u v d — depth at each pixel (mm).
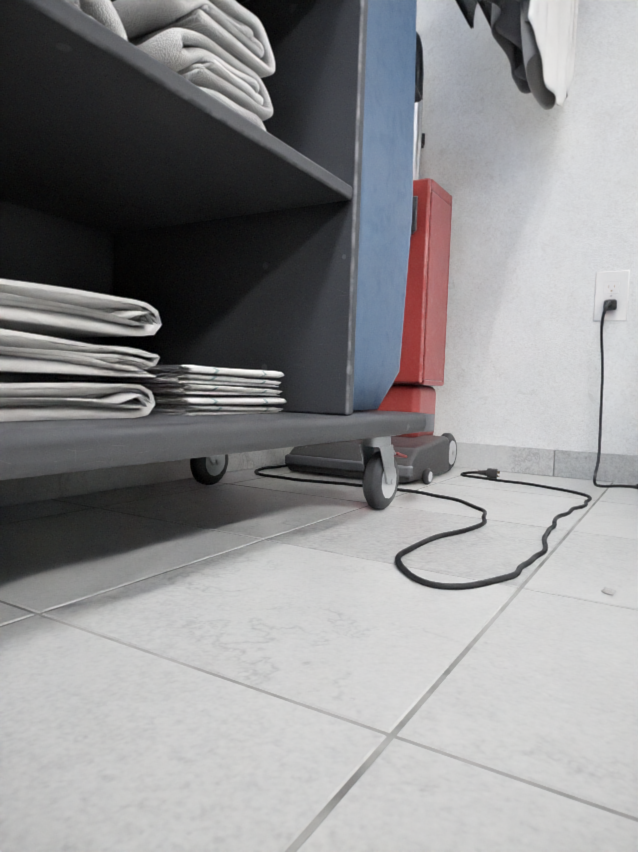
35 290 496
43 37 453
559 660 467
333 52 822
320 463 1398
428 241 1432
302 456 1425
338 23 817
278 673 430
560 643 500
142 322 604
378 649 476
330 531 868
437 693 409
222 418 653
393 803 298
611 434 1493
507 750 346
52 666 429
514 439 1611
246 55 707
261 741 347
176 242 977
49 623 504
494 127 1609
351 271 821
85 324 542
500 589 634
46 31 445
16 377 910
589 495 1228
